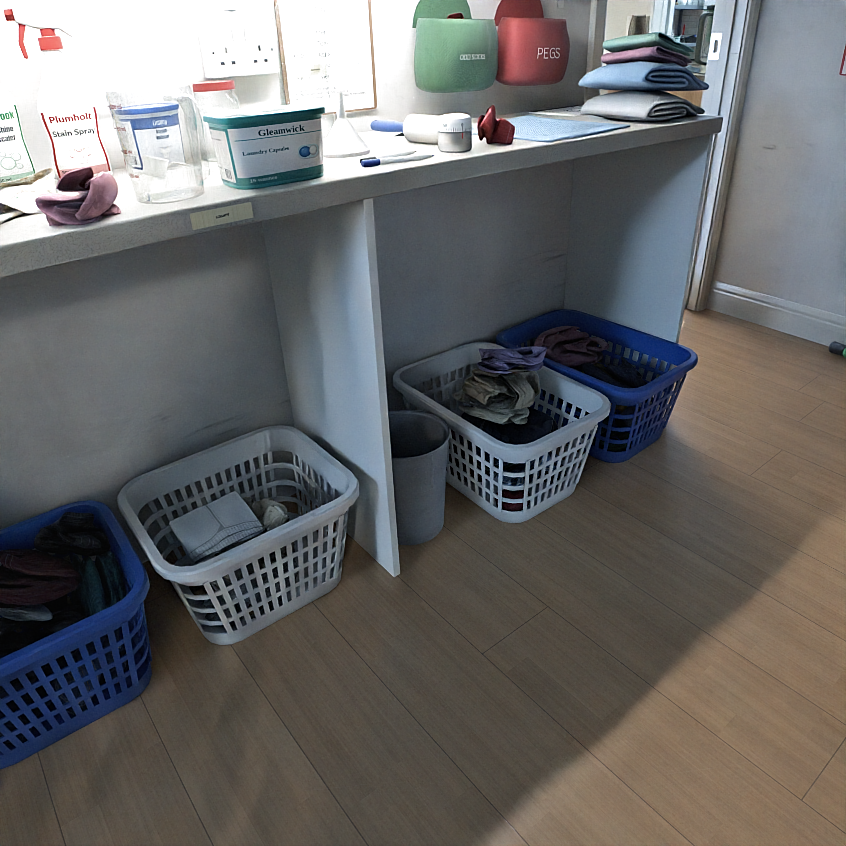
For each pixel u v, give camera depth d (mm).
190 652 1301
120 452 1390
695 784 1031
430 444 1595
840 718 1115
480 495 1641
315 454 1444
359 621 1359
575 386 1662
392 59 1426
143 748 1119
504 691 1201
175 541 1568
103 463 1375
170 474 1406
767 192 2416
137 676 1245
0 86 949
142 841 981
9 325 1157
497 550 1531
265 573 1279
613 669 1232
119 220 803
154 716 1175
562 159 1252
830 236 2293
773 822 970
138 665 1173
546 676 1225
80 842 979
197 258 1331
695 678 1205
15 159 991
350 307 1189
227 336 1444
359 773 1072
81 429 1316
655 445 1886
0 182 989
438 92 1439
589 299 2067
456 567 1488
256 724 1157
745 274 2602
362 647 1301
